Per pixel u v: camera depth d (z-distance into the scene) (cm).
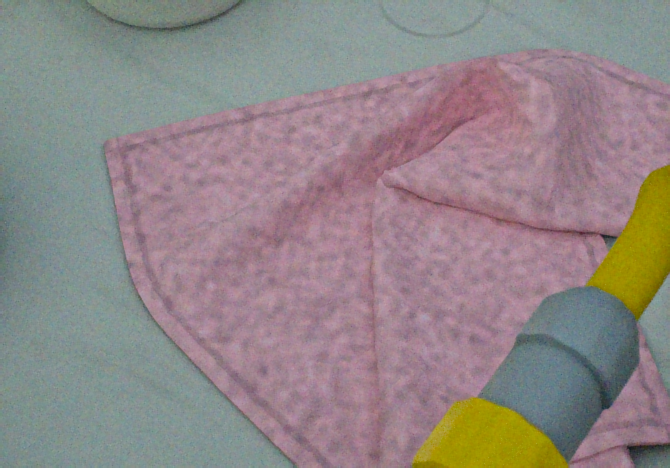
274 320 62.4
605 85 70.9
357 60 73.1
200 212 66.4
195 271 63.3
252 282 63.7
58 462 58.5
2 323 63.0
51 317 63.1
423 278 62.8
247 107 70.7
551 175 63.5
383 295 61.5
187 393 60.5
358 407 59.5
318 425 59.0
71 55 73.8
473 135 66.9
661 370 60.7
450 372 59.7
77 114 71.1
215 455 58.5
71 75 72.8
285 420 59.2
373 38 74.1
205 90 71.9
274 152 68.8
